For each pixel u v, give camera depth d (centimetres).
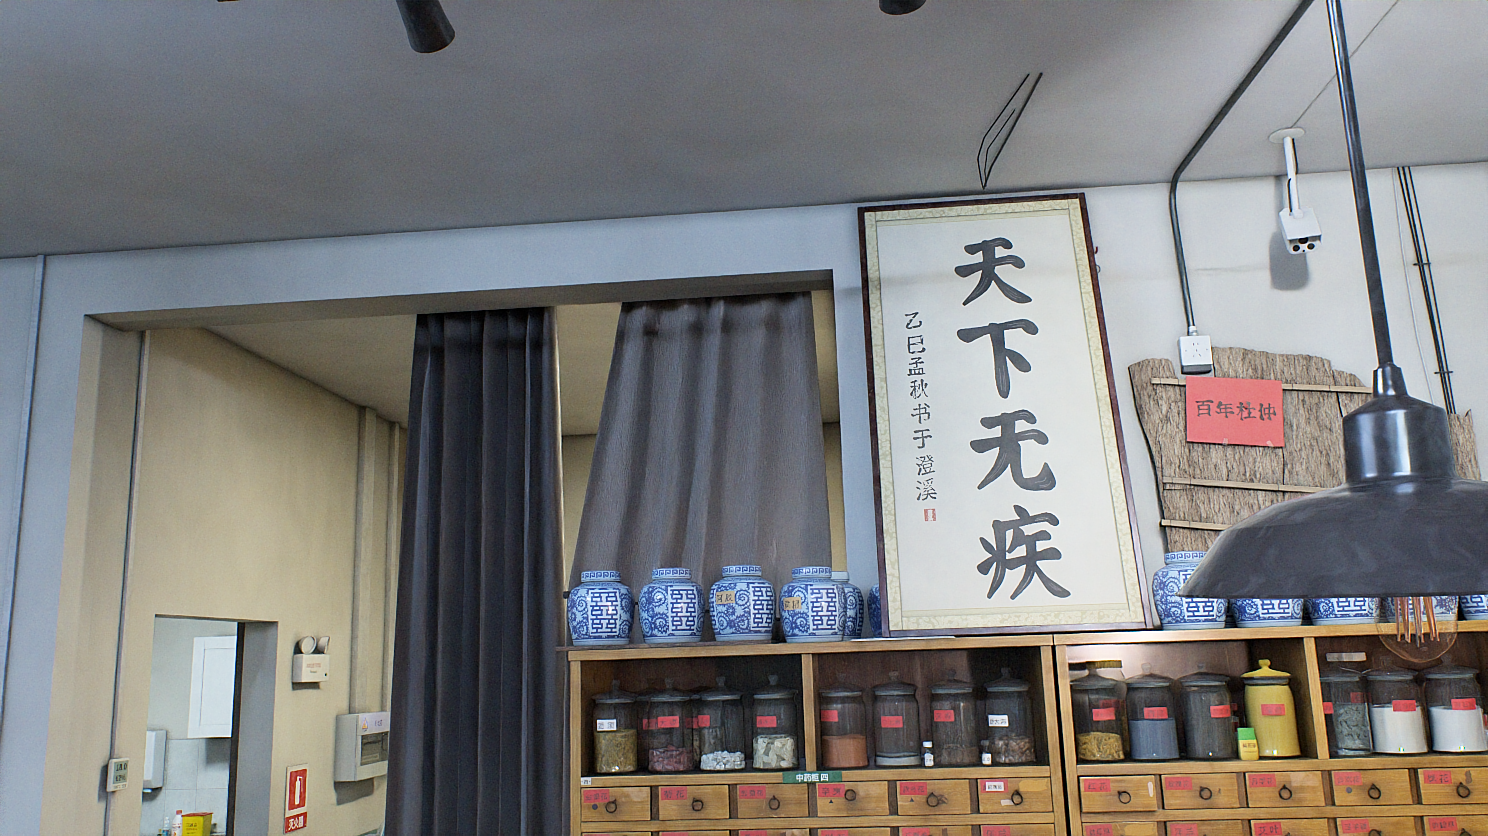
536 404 397.9
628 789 293.7
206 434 452.3
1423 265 344.6
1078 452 321.8
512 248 373.3
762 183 348.2
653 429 380.7
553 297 381.4
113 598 390.8
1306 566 90.1
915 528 317.1
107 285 384.1
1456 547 85.1
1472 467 329.7
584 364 526.6
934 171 343.6
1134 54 279.7
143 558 408.4
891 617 306.8
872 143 323.5
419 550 382.9
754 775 291.8
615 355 389.4
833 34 266.4
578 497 679.2
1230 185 355.5
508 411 388.5
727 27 262.0
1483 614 288.1
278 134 306.7
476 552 389.4
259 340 472.5
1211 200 355.1
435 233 376.9
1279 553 92.9
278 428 509.5
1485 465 332.4
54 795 357.8
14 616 364.4
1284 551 92.7
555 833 364.1
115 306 382.3
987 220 356.5
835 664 335.1
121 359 401.6
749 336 388.0
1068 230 352.2
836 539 660.5
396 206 356.5
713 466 367.2
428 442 387.2
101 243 378.8
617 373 388.4
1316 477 331.7
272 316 391.8
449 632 377.2
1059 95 299.1
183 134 304.9
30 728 356.8
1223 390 339.8
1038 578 307.9
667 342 392.0
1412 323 342.2
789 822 288.8
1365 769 279.4
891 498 320.9
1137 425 343.8
